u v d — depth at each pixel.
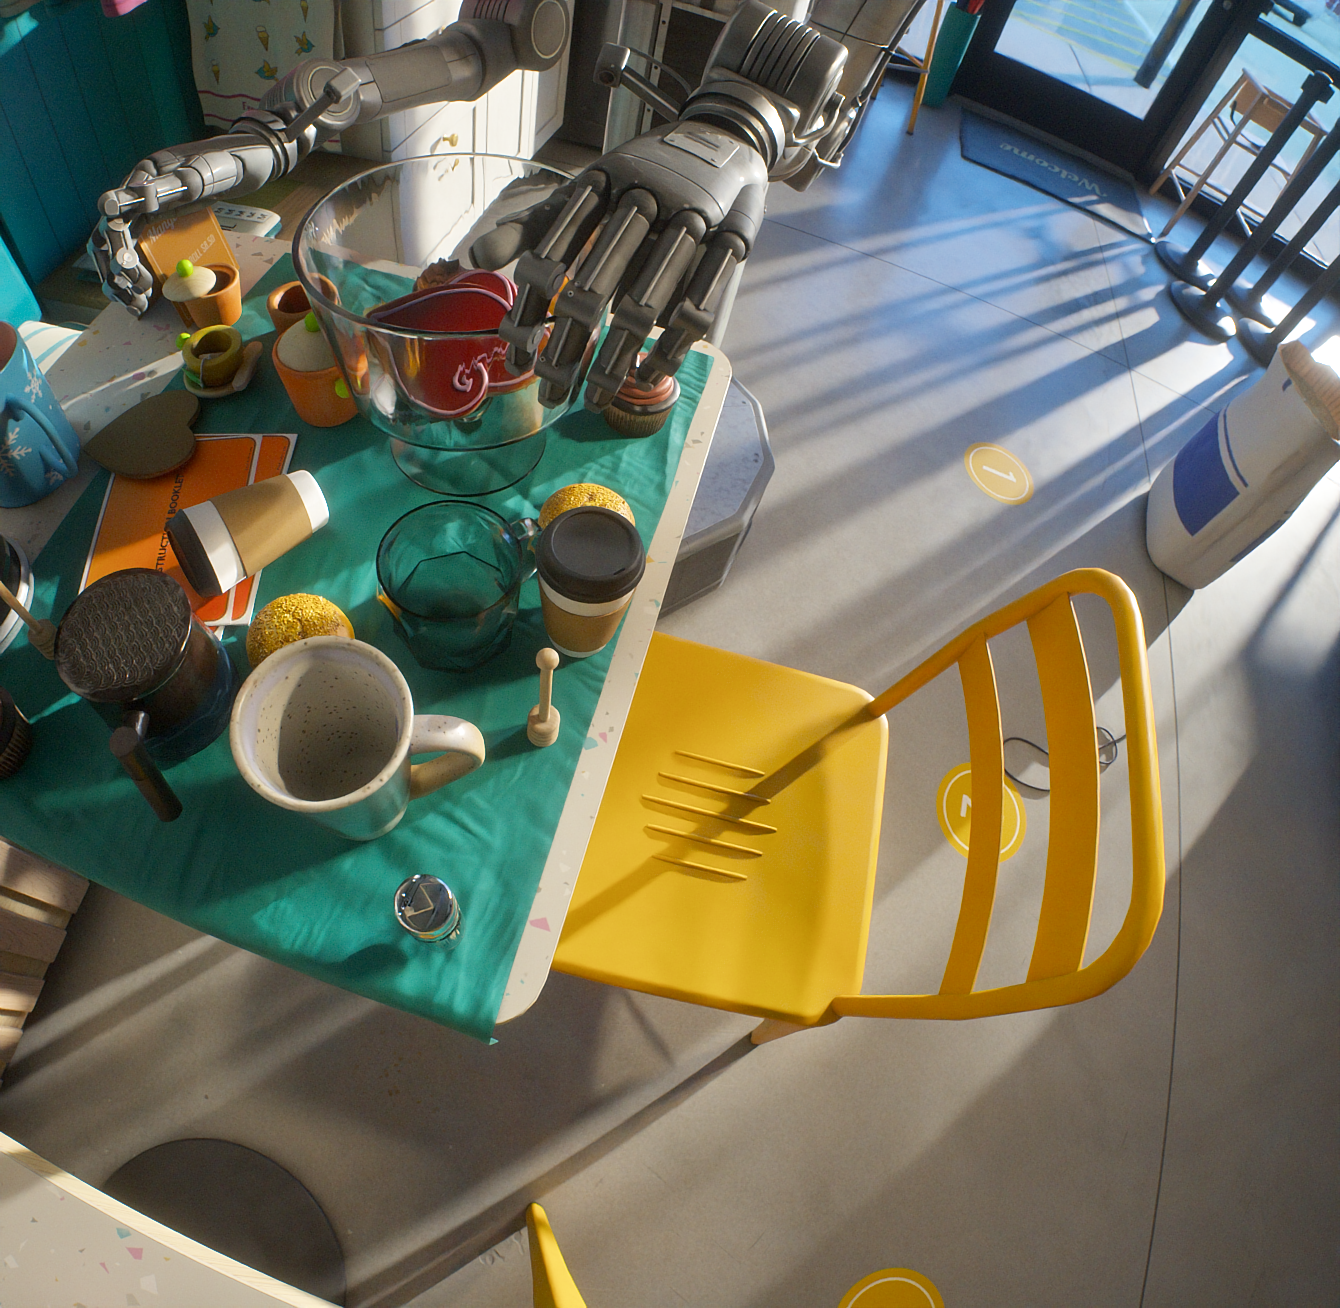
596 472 0.615
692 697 0.884
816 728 0.890
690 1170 1.034
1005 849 1.338
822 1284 0.974
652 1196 1.010
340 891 0.445
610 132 0.925
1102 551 1.727
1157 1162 1.102
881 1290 0.975
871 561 1.586
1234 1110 1.157
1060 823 0.580
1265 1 2.069
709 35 0.761
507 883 0.464
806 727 0.888
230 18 1.003
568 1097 1.061
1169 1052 1.198
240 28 1.019
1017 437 1.860
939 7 2.205
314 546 0.548
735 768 0.854
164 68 1.064
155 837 0.438
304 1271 0.868
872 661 1.475
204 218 0.614
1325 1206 1.077
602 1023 1.117
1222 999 1.256
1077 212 2.629
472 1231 0.953
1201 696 1.581
